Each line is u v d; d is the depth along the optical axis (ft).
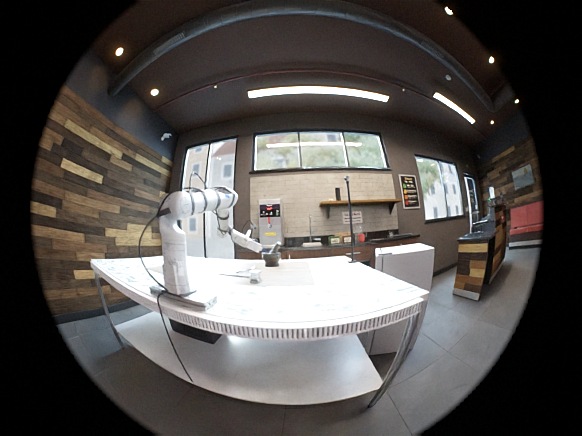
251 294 2.090
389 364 2.214
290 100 7.923
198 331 3.050
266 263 4.267
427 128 8.329
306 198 8.327
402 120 8.413
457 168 7.929
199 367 1.913
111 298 3.067
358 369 1.926
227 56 4.415
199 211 2.017
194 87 5.757
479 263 2.602
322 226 8.125
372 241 5.957
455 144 8.158
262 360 2.610
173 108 6.733
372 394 1.343
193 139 9.236
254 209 8.412
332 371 2.067
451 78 2.587
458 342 1.143
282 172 8.575
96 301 1.962
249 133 8.980
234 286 2.435
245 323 1.268
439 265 7.311
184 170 9.188
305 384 1.768
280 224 7.114
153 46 1.640
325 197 8.279
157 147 7.341
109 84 1.689
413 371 1.431
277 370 2.260
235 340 3.383
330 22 2.742
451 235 7.450
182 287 1.511
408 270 2.969
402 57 3.423
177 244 1.566
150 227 7.071
